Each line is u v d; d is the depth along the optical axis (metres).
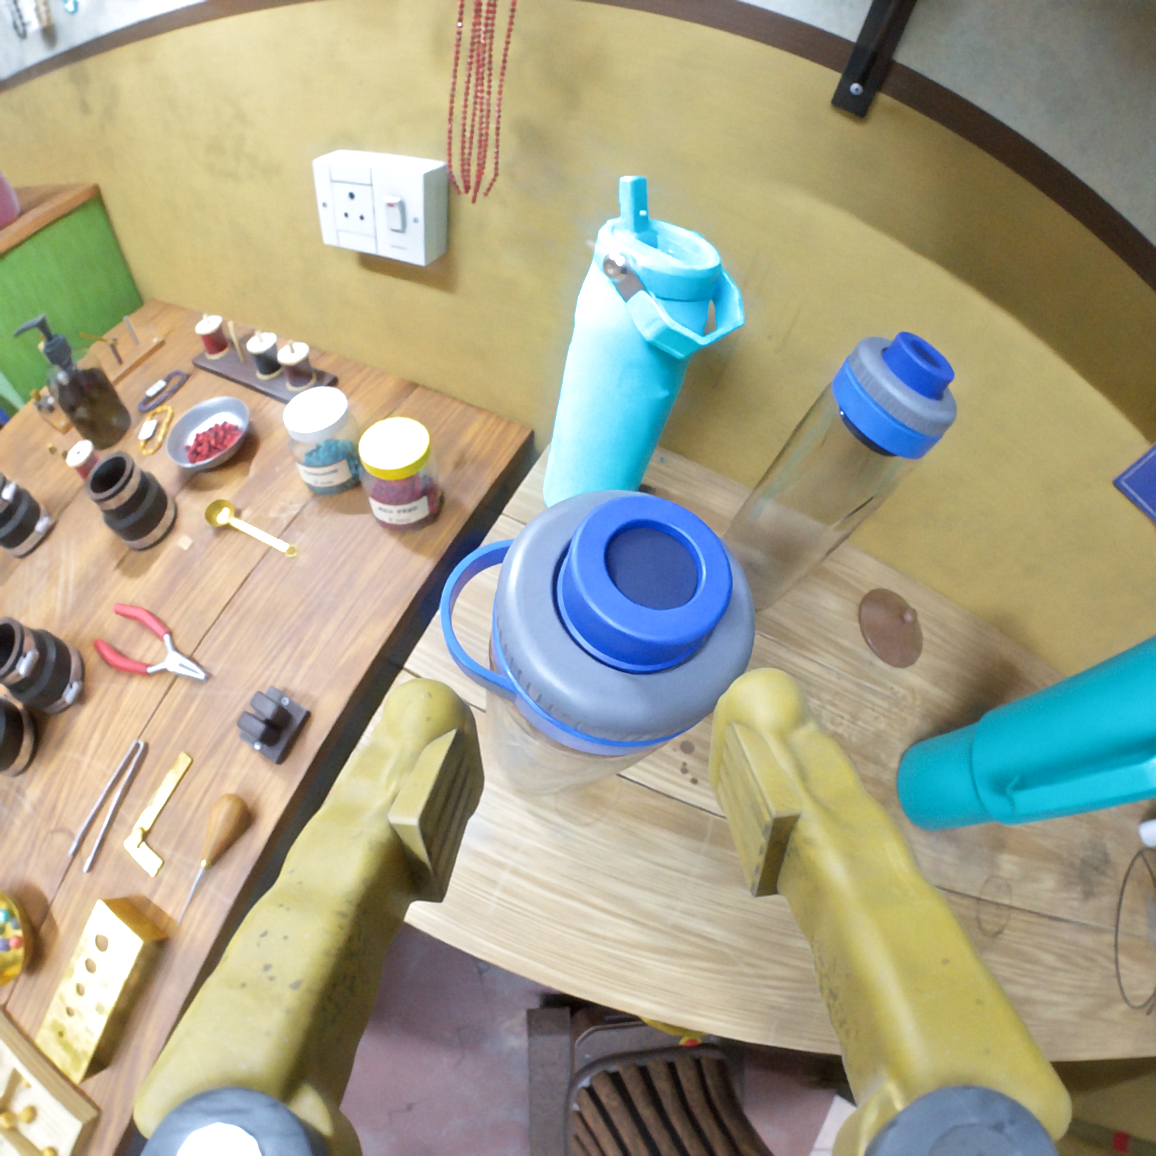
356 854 0.063
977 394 0.281
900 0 0.100
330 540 0.420
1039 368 0.237
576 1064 0.642
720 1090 0.554
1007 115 0.137
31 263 0.369
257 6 0.197
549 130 0.263
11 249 0.329
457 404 0.524
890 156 0.193
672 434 0.455
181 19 0.202
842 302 0.285
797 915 0.062
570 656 0.107
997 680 0.404
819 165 0.219
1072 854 0.314
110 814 0.260
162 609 0.357
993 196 0.177
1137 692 0.149
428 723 0.092
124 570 0.364
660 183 0.272
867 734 0.355
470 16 0.200
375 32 0.217
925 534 0.403
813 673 0.375
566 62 0.217
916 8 0.117
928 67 0.140
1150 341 0.171
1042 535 0.330
